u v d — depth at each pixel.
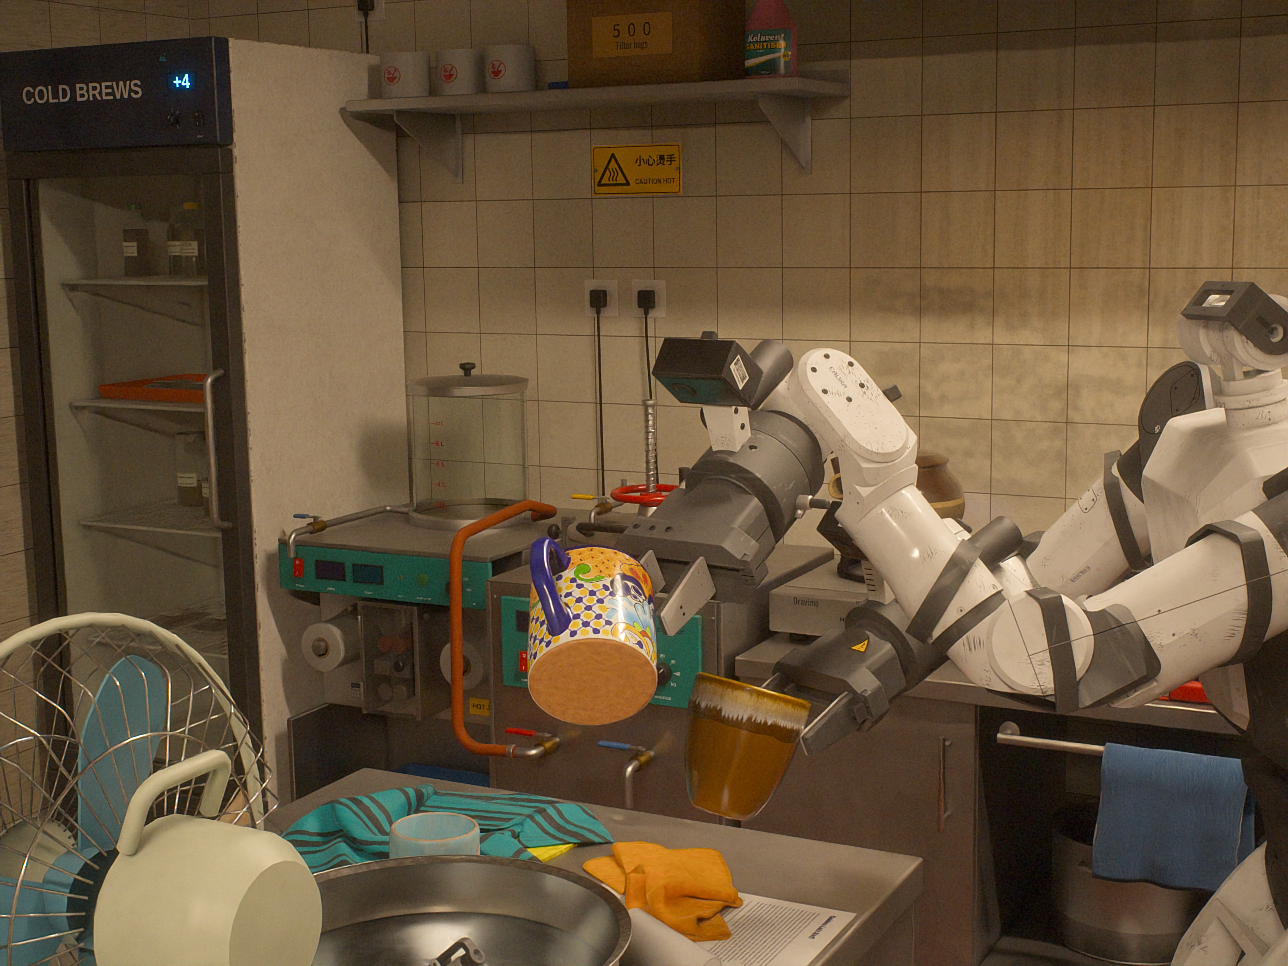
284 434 3.749
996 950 3.132
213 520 3.602
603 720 1.236
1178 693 2.816
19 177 3.783
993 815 3.106
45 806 4.054
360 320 3.965
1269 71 3.211
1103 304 3.411
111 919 0.857
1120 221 3.373
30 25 3.884
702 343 1.292
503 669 3.353
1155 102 3.311
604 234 3.894
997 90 3.446
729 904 1.555
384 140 4.006
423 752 3.995
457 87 3.802
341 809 1.739
